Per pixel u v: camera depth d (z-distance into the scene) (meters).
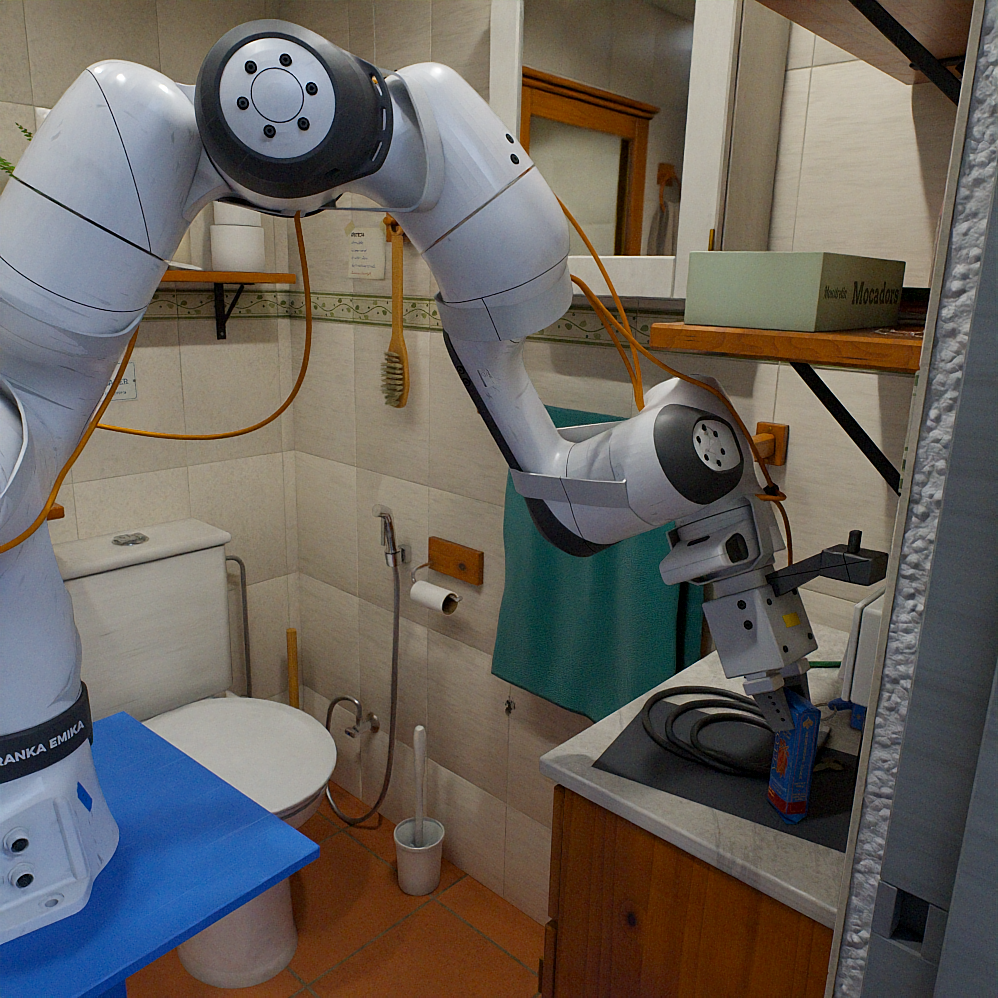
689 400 0.733
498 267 0.607
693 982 0.758
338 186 0.585
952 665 0.408
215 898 0.645
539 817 1.717
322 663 2.183
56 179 0.533
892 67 0.949
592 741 0.872
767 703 0.727
